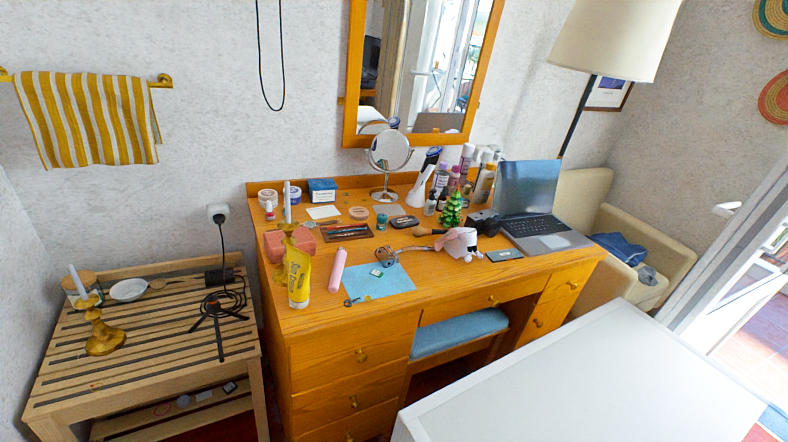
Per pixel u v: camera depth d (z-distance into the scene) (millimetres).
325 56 1051
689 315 935
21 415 797
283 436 1255
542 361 755
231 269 1197
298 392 884
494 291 1027
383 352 943
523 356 759
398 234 1118
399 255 1024
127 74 872
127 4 804
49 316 975
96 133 842
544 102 1554
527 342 1364
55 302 1018
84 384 841
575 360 770
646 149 1840
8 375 774
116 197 1013
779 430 1561
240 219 1221
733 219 816
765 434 1540
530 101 1514
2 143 841
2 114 813
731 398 743
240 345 981
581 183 1855
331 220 1124
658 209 1827
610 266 1503
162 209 1088
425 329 1177
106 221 1036
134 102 845
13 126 833
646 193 1868
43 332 934
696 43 1596
